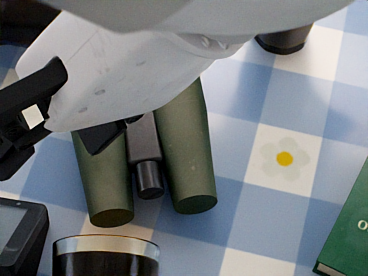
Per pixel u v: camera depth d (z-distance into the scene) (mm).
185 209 600
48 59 384
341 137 653
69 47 372
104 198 580
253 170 637
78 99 379
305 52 699
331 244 575
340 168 637
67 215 616
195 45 357
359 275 562
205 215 616
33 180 633
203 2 198
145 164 593
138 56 359
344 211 589
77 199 624
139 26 197
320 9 234
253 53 699
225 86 680
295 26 246
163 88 416
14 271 526
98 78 368
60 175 635
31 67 394
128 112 432
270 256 598
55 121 394
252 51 700
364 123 660
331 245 574
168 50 365
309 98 673
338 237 578
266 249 601
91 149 506
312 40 707
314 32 712
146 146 608
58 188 629
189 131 605
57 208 619
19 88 379
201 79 684
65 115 389
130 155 605
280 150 647
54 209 619
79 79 373
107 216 586
